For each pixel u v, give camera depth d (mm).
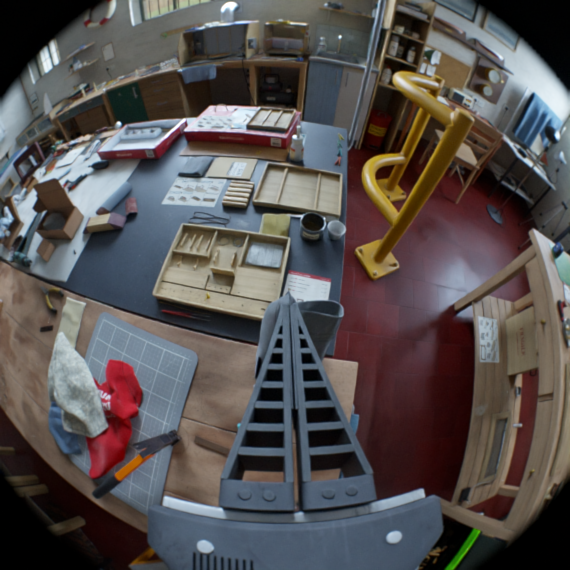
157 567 240
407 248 1545
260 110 805
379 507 62
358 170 1849
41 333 441
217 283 552
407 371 1211
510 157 1705
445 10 554
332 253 601
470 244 1616
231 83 1892
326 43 1353
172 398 423
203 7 947
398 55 1089
